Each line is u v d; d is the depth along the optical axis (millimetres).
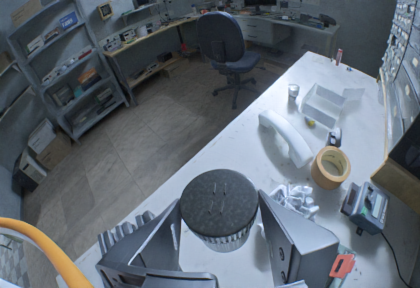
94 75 1772
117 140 1723
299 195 312
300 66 717
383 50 1011
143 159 1477
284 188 338
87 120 1914
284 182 373
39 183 1467
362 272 171
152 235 81
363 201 245
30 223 1080
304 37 1785
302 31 1746
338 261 184
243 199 121
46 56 1289
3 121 1063
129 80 2159
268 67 2095
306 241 55
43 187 1434
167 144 1551
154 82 2460
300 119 493
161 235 90
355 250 213
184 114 1793
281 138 460
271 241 89
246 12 1656
